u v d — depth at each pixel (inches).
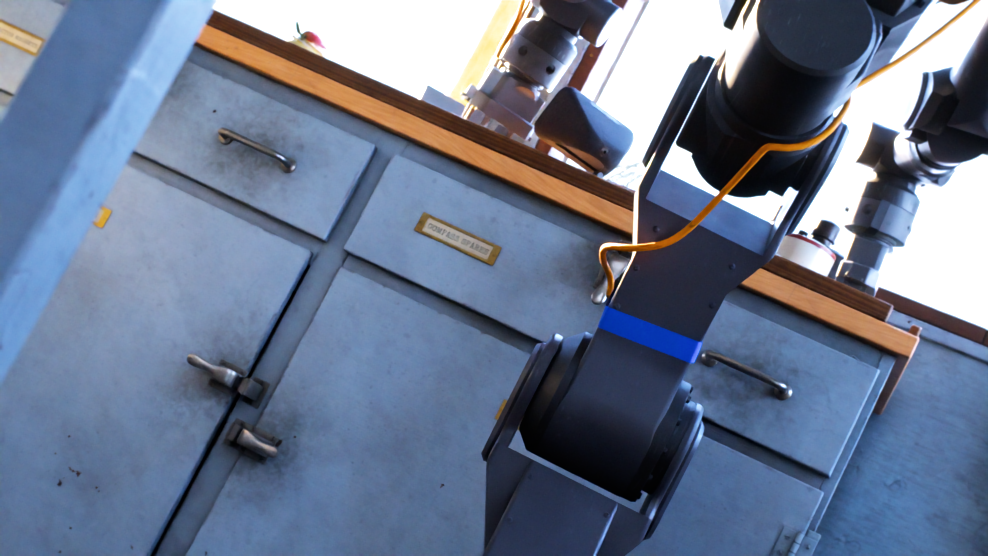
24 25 91.30
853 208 88.61
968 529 92.96
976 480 93.66
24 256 27.42
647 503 67.64
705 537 78.89
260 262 85.74
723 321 81.37
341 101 87.25
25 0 91.68
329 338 84.16
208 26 89.53
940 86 76.45
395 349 83.50
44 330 86.58
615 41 109.72
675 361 66.20
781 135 61.78
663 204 66.41
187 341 85.25
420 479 81.64
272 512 82.33
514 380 82.19
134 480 83.80
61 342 86.27
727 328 81.26
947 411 95.28
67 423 85.10
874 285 86.64
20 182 27.65
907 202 87.61
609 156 88.42
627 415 65.84
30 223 27.44
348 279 84.80
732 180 63.08
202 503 83.67
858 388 79.58
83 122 27.76
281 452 83.03
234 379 83.20
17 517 84.23
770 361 80.54
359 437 82.63
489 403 82.08
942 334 96.37
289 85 88.42
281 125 87.50
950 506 93.61
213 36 89.32
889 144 88.16
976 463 93.94
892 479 94.95
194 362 82.93
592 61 108.24
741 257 65.92
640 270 66.26
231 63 89.63
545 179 84.49
